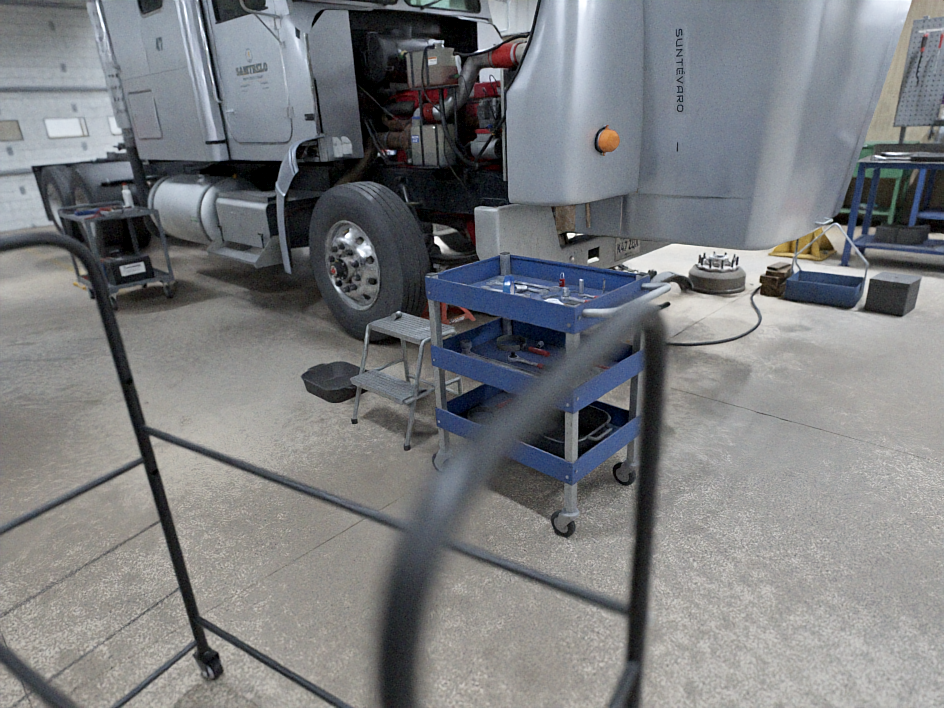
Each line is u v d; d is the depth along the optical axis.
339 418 3.157
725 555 2.067
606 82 2.490
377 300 3.929
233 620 1.905
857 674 1.620
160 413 3.319
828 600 1.861
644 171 2.854
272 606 1.952
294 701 1.628
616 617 1.840
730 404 3.089
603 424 2.261
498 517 2.322
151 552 2.231
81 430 3.176
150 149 5.667
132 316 5.079
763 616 1.816
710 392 3.225
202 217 5.285
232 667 1.740
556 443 2.183
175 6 4.521
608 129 2.546
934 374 3.293
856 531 2.147
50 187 8.402
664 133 2.708
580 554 2.107
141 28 5.031
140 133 5.718
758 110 2.425
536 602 1.912
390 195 3.778
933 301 4.421
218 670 1.685
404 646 0.302
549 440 2.200
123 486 2.655
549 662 1.703
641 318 0.562
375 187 3.822
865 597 1.865
